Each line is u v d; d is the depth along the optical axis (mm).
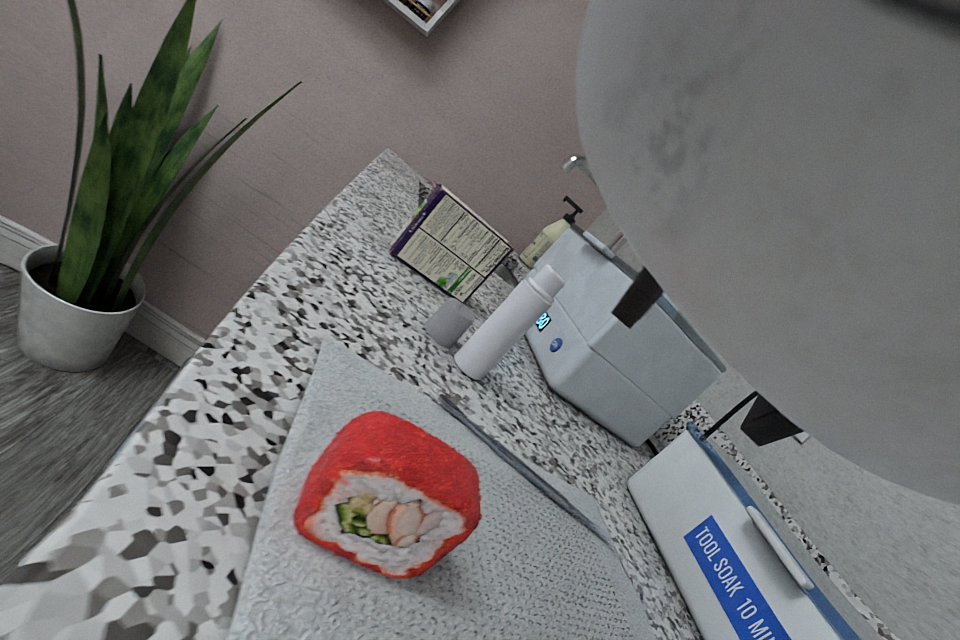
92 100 817
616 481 343
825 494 392
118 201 739
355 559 115
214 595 83
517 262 1034
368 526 109
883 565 320
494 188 1086
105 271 896
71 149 855
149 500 88
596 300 413
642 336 386
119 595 70
